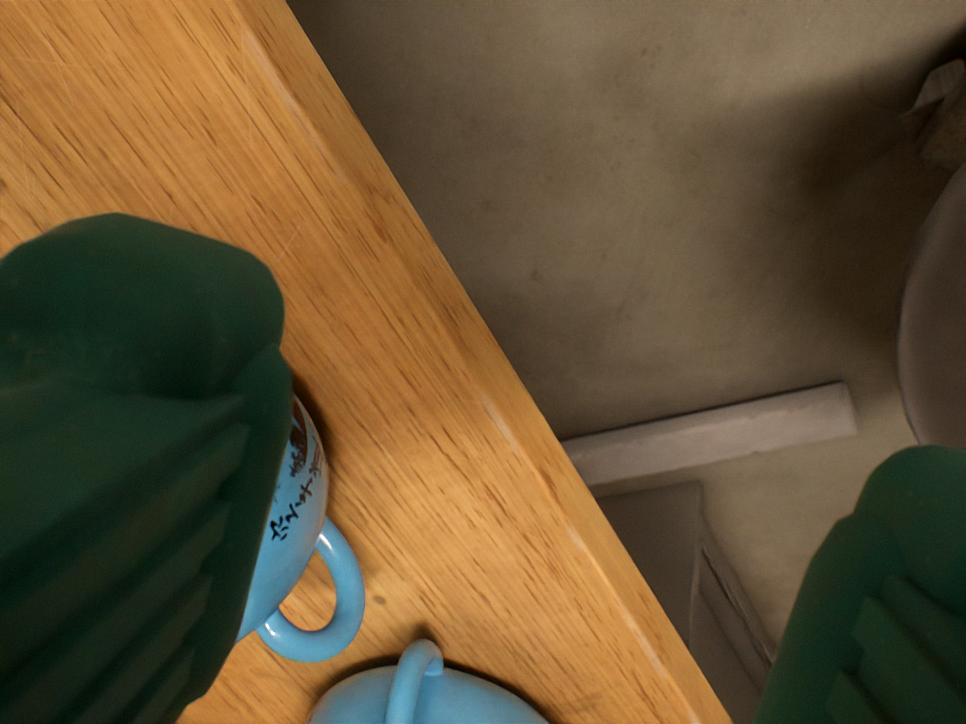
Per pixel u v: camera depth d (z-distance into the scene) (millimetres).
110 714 56
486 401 324
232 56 262
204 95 271
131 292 62
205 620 71
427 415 332
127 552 51
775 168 1077
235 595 72
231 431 65
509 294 1248
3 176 301
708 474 1380
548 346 1289
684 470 1384
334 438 347
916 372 521
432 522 366
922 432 546
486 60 1060
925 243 492
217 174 286
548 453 352
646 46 1019
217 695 475
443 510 361
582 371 1305
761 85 1022
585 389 1324
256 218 294
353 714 398
